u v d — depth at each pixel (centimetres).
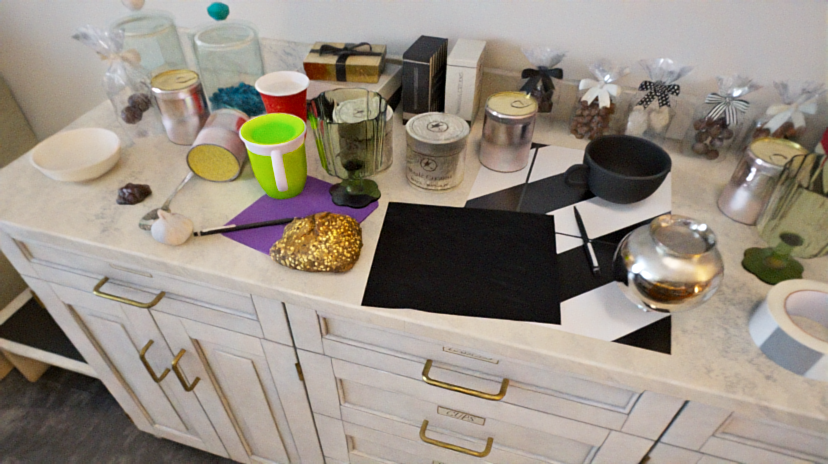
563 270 71.6
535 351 62.6
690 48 86.0
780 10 78.9
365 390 88.8
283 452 119.4
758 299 68.1
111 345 106.2
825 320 64.6
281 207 80.2
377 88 91.7
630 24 86.1
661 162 79.7
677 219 60.6
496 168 87.0
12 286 154.4
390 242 75.2
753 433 67.1
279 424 109.8
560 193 83.5
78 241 75.8
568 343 63.1
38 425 148.3
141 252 73.7
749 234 77.0
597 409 72.1
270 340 85.6
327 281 70.1
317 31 103.2
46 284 95.1
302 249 69.6
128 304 82.8
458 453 93.8
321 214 73.8
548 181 85.7
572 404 73.0
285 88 91.4
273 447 119.1
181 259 72.8
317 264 69.3
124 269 84.3
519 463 89.4
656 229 60.3
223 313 83.5
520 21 90.9
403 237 76.0
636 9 84.4
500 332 64.3
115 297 83.2
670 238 59.0
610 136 82.0
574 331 64.3
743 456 69.9
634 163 83.7
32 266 91.9
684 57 87.2
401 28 97.9
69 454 142.4
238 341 88.4
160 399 119.2
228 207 80.8
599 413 72.6
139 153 91.0
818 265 72.5
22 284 157.3
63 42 123.7
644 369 60.5
